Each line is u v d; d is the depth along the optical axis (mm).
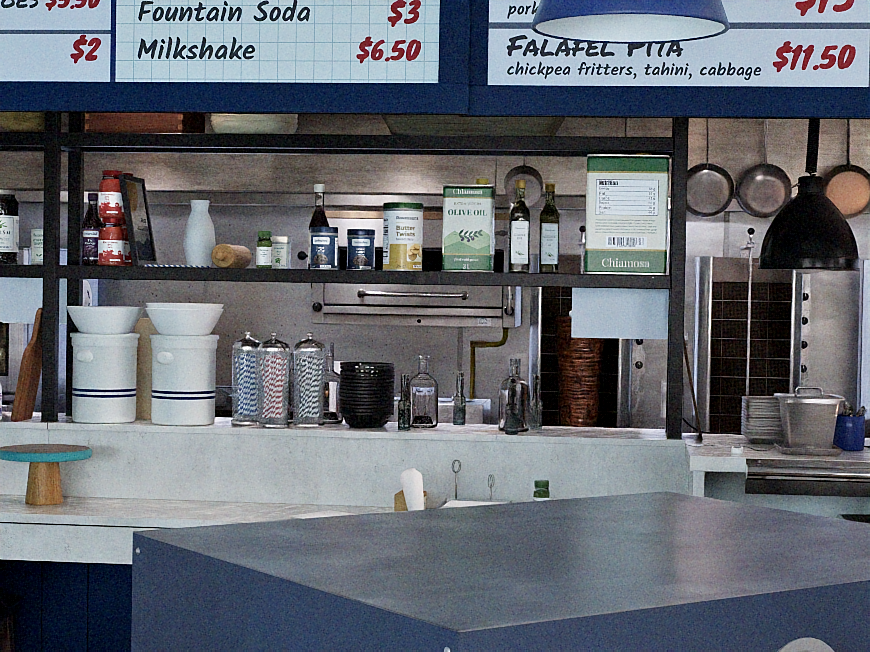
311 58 4261
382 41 4240
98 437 5014
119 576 4935
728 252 7748
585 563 1705
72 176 5242
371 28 4242
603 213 4858
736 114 4176
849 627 1631
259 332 8003
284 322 7989
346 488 4935
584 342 7230
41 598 4966
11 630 4862
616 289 5106
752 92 4170
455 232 5007
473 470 4892
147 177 6751
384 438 4904
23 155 6805
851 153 6444
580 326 5121
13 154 6810
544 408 7613
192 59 4295
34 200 7928
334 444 4935
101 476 5016
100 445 5014
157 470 4997
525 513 2074
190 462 4985
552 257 5027
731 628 1540
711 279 7123
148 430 4981
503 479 4883
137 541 1860
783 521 2043
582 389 7247
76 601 4951
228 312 8017
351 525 1945
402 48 4235
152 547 1829
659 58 4204
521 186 4916
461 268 5008
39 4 4335
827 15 4156
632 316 5103
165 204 7990
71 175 5242
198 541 1805
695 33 2774
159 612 1815
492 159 6596
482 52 4241
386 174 6644
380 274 4922
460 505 4636
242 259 5090
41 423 5016
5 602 4733
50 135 5020
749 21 4177
